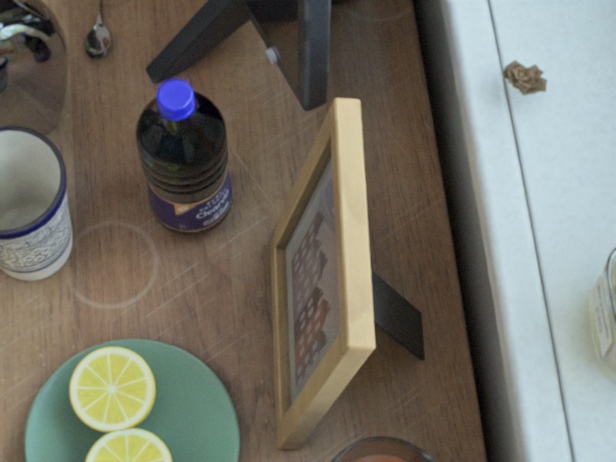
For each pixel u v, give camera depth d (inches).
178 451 39.88
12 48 38.84
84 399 38.96
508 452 41.49
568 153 35.99
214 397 40.26
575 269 34.74
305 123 44.33
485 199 35.55
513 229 35.16
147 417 40.28
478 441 40.33
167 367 40.67
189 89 37.36
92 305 41.96
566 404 33.40
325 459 40.14
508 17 37.58
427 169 43.71
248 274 42.35
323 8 37.50
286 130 44.23
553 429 33.14
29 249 39.63
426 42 50.04
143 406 38.81
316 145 37.04
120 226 42.96
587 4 37.76
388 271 42.39
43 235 39.25
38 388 40.94
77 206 43.22
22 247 39.32
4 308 41.91
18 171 41.09
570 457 32.95
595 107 36.51
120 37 45.56
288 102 44.62
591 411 33.31
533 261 34.85
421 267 42.44
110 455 38.31
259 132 44.20
